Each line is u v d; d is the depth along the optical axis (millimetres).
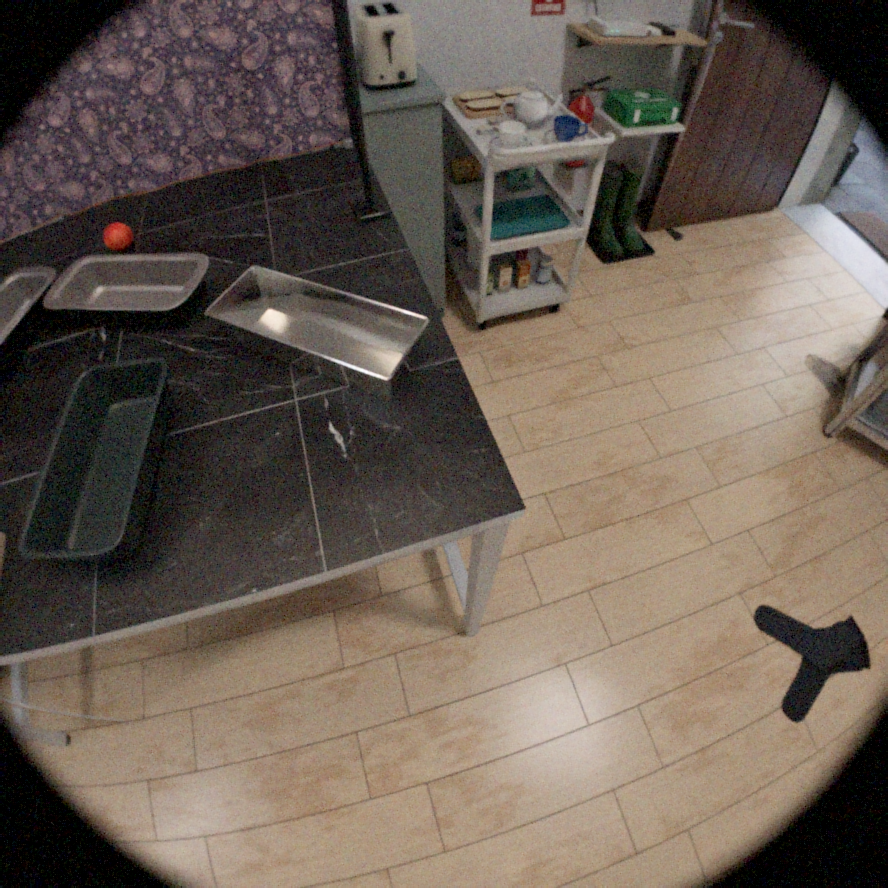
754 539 1429
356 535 529
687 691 1196
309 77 928
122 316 708
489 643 1292
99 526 538
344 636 1311
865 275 2179
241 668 1263
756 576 1362
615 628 1302
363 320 669
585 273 2165
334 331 710
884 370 1340
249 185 974
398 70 1249
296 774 1115
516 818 1052
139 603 487
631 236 2228
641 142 2064
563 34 1590
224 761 1128
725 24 1502
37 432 621
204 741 1154
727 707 1165
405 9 1192
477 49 1570
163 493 563
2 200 868
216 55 828
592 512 1502
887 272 2204
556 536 1461
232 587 498
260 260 818
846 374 1737
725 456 1602
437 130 1349
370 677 1249
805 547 1403
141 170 949
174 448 600
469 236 1885
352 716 1194
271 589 500
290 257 819
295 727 1179
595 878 962
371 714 1197
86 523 540
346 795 1088
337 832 1040
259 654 1285
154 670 1255
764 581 1353
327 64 917
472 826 1045
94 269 764
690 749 1115
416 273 783
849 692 1145
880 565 1348
